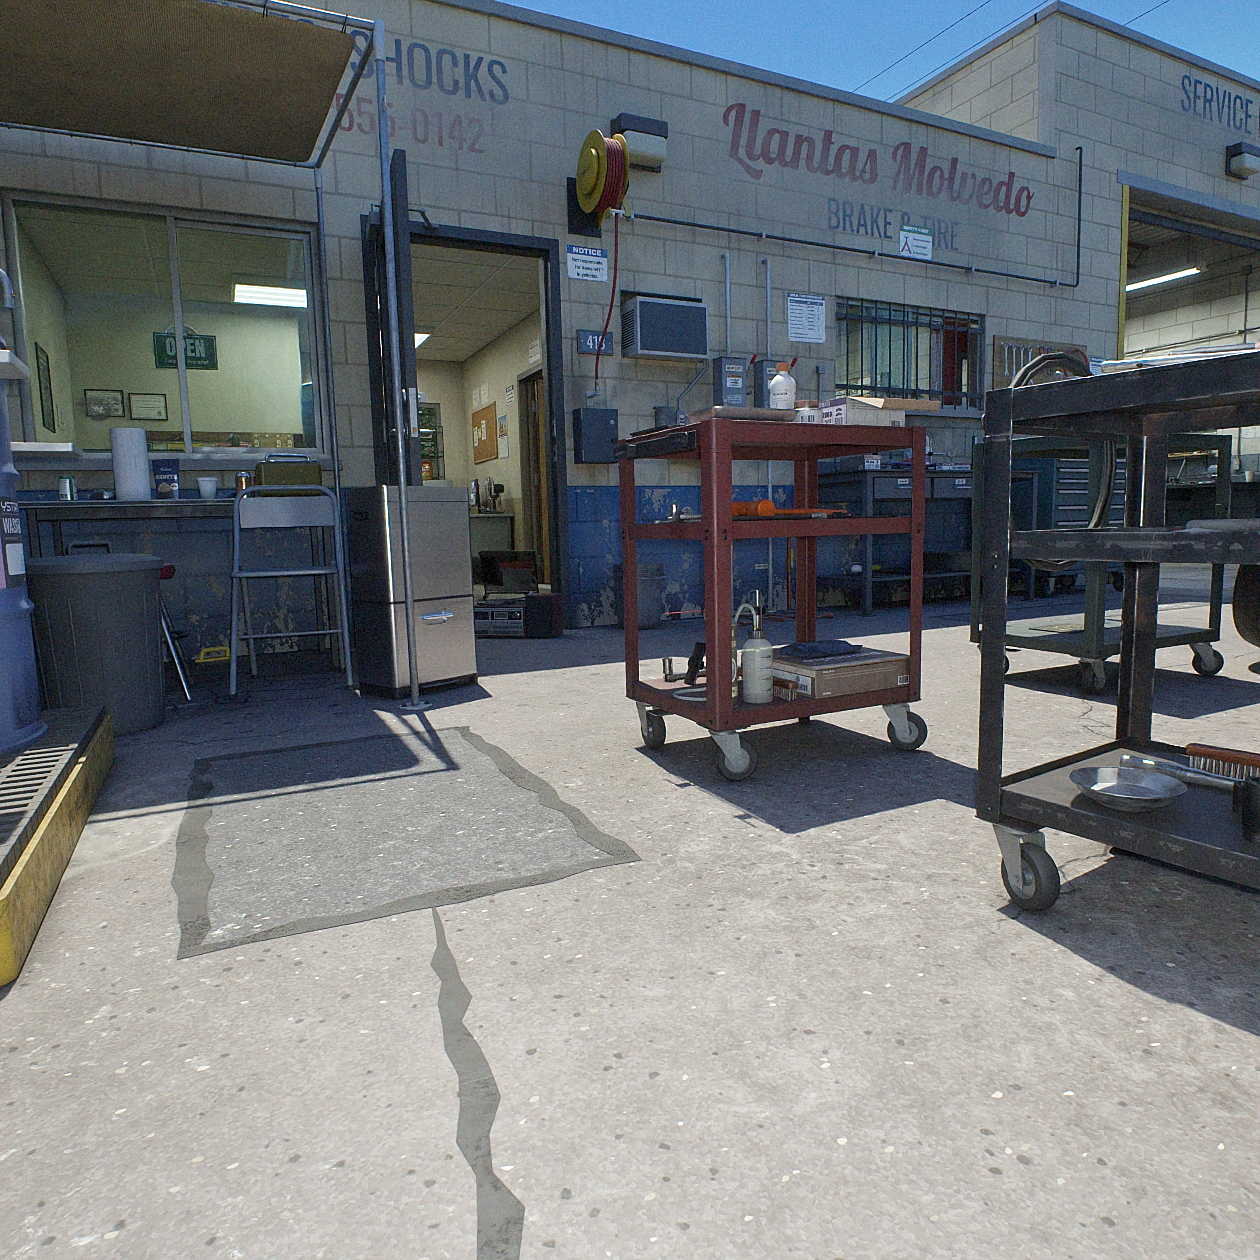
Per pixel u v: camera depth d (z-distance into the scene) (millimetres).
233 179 3876
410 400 3415
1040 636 2883
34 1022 1016
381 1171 768
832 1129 808
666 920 1251
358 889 1386
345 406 4201
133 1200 737
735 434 1793
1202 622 4402
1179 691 2730
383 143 2584
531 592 4763
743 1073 896
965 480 5353
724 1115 832
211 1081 901
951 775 1913
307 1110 853
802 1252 670
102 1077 910
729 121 4988
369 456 4276
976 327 6114
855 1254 666
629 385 4875
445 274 6619
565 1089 878
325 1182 756
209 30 2530
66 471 3704
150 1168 775
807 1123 817
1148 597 1467
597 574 4908
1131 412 1400
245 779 2028
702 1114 834
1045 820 1186
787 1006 1019
